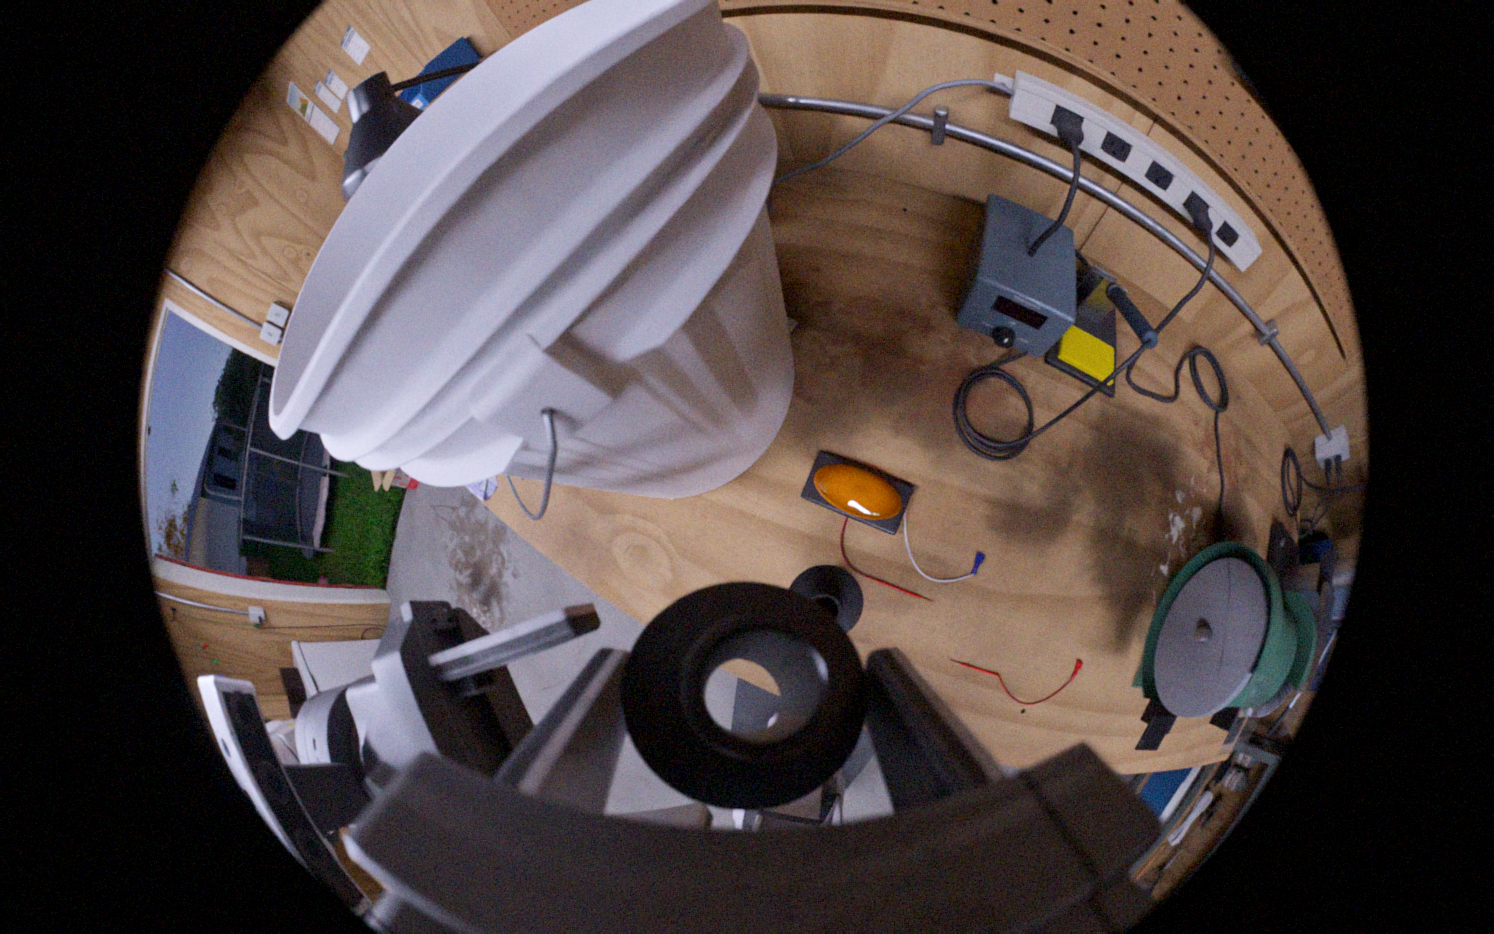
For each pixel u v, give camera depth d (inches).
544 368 3.66
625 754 45.26
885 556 13.40
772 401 12.37
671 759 2.65
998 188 14.15
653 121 2.96
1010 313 11.84
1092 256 13.85
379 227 6.32
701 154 3.76
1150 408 11.67
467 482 5.18
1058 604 11.26
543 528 16.66
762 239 7.09
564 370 3.90
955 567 12.71
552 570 54.72
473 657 3.21
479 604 56.50
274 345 25.69
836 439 14.79
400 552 64.98
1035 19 4.27
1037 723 10.06
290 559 85.71
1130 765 7.22
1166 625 7.47
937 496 13.47
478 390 3.57
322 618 41.32
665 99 2.89
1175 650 6.30
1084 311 12.54
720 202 4.85
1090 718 9.24
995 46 6.90
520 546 57.02
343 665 39.50
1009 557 12.27
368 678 2.77
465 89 5.57
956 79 9.57
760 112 5.87
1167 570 9.78
